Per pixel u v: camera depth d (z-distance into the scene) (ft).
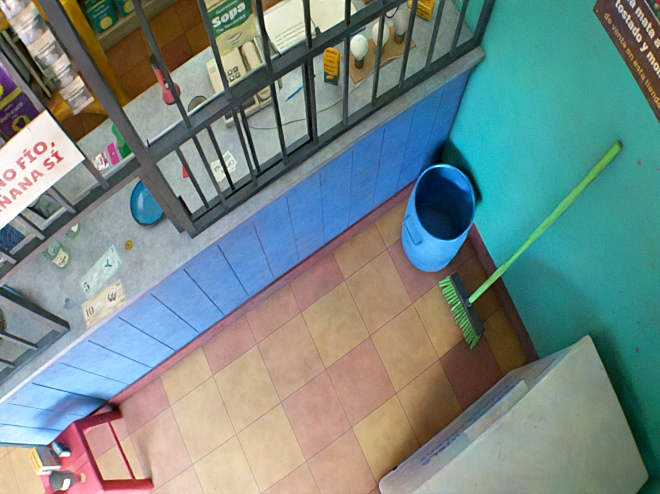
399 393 7.576
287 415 7.510
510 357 7.679
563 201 4.838
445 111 6.498
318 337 7.788
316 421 7.487
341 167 5.901
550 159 5.131
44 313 4.296
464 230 7.485
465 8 4.722
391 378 7.631
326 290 7.961
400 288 7.960
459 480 4.683
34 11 2.307
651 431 4.868
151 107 5.371
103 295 4.866
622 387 5.234
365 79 5.401
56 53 2.615
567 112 4.536
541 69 4.660
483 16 5.087
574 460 4.690
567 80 4.341
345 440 7.417
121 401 7.465
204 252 5.303
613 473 4.636
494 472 4.692
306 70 4.188
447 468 4.719
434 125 6.655
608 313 5.057
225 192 5.036
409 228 7.281
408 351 7.726
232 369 7.675
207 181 5.151
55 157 2.942
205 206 4.937
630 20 3.263
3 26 5.411
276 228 6.133
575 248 5.283
